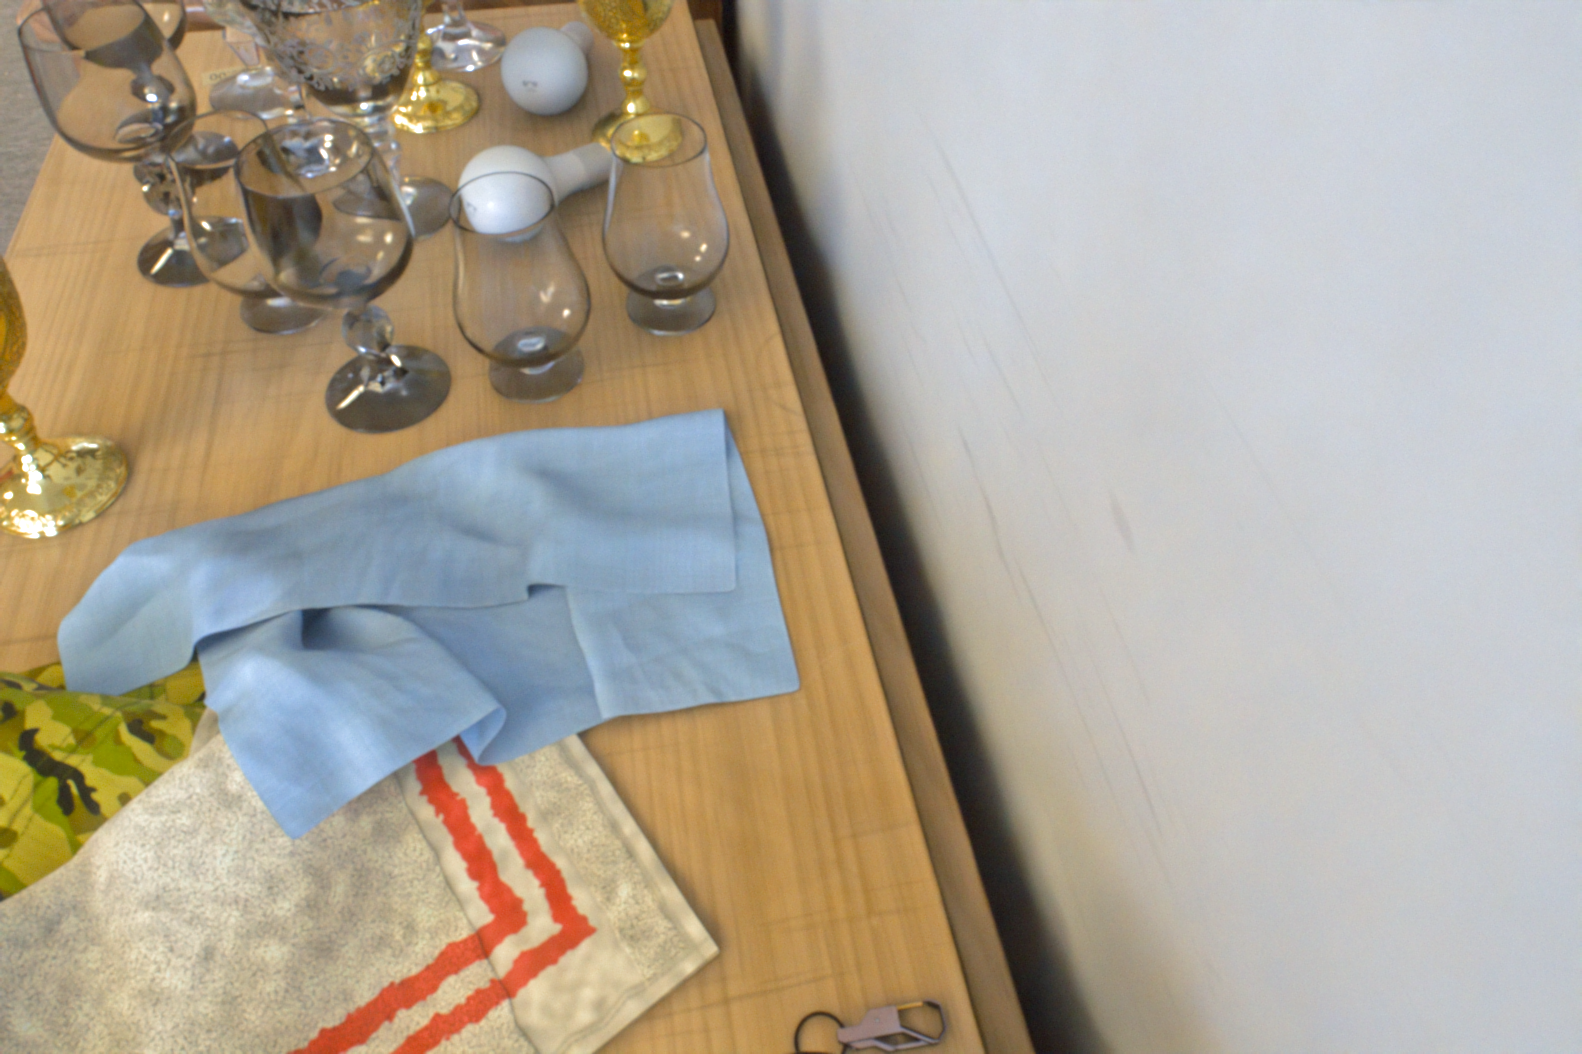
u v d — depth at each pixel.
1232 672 0.289
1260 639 0.274
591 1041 0.384
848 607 0.510
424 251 0.670
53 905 0.382
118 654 0.478
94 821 0.403
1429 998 0.228
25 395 0.584
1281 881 0.279
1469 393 0.195
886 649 0.524
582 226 0.690
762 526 0.536
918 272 0.529
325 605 0.471
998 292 0.424
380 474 0.555
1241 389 0.267
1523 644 0.190
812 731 0.469
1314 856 0.263
